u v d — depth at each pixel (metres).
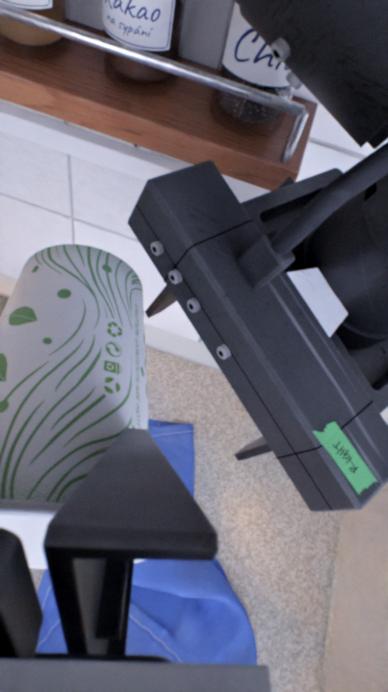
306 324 0.162
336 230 0.186
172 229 0.157
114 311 0.181
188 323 0.543
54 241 0.496
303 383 0.153
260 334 0.153
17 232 0.501
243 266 0.156
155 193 0.156
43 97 0.275
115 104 0.271
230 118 0.283
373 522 0.516
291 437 0.156
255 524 0.493
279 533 0.493
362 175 0.115
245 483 0.514
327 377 0.158
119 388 0.163
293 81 0.160
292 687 0.424
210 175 0.167
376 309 0.185
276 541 0.488
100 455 0.143
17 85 0.273
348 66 0.133
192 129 0.271
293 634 0.446
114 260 0.198
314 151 0.338
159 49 0.258
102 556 0.053
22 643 0.052
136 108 0.272
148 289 0.514
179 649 0.415
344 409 0.156
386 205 0.160
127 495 0.068
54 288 0.178
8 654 0.051
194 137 0.268
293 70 0.152
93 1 0.301
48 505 0.125
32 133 0.378
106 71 0.287
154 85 0.288
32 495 0.127
